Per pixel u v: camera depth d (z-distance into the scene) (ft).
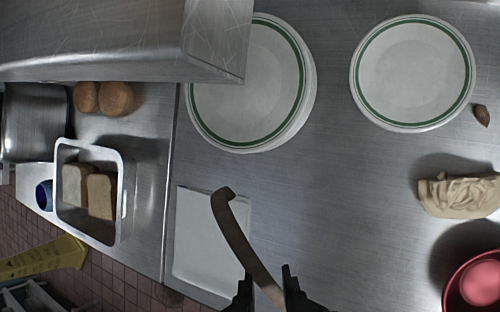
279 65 1.469
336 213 1.512
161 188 2.081
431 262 1.297
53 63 0.294
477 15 1.180
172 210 2.036
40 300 7.737
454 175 1.254
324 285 1.544
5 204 10.157
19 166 3.228
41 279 8.877
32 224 8.936
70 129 2.630
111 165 2.334
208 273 1.874
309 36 1.563
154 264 2.136
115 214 2.092
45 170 2.889
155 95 2.094
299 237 1.608
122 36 0.231
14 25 0.345
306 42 1.571
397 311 1.365
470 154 1.221
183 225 1.967
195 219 1.919
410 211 1.346
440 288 1.273
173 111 2.016
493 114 1.170
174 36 0.204
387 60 1.249
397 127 1.212
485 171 1.190
